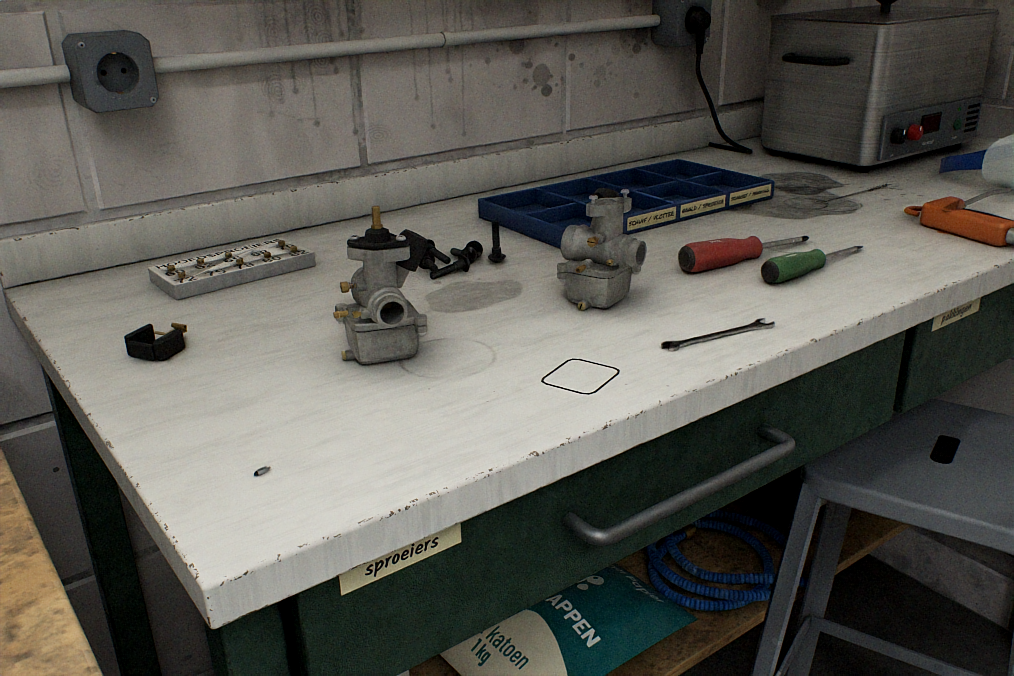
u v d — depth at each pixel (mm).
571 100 1283
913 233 1015
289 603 614
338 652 581
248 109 1014
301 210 1073
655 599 1353
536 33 1189
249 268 908
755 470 734
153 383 704
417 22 1104
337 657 582
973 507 960
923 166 1307
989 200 1133
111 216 969
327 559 520
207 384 701
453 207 1158
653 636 1313
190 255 999
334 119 1079
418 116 1146
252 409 661
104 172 945
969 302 953
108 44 862
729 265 927
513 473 589
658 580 1457
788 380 750
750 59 1477
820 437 858
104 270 958
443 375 706
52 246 923
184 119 976
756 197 1142
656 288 872
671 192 1170
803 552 1062
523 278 907
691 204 1077
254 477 576
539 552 668
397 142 1140
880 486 1001
